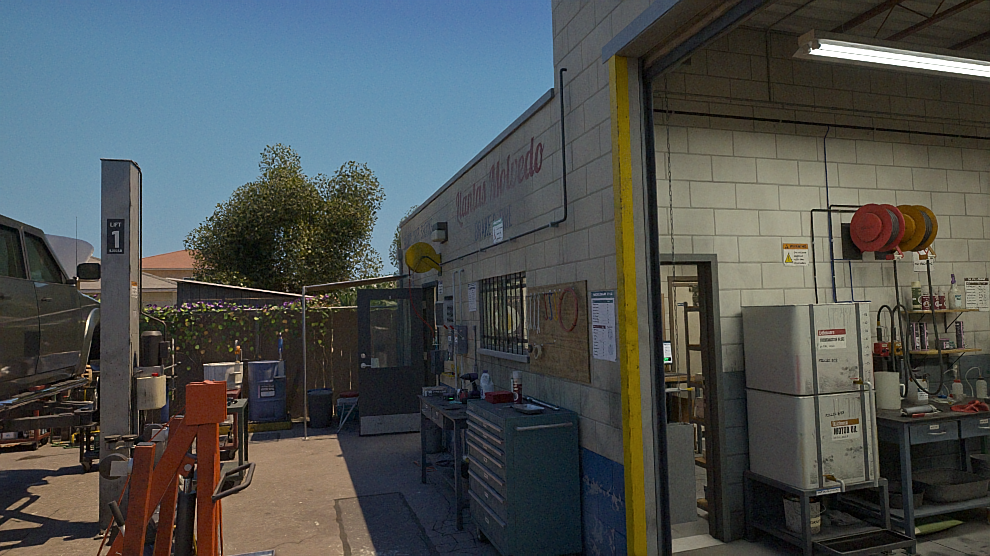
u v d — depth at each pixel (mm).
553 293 4461
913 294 5102
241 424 6179
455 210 7297
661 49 3518
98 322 6874
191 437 2649
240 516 5429
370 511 5465
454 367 7405
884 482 4255
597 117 3850
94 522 5379
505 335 5727
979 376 5433
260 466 7232
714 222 4671
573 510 4025
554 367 4490
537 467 3966
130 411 5248
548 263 4620
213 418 2669
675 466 3751
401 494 5948
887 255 4710
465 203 6856
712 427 4627
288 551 4587
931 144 5423
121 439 5194
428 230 8794
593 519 3957
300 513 5465
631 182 3603
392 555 4455
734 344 4661
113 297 5238
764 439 4407
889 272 5181
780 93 4938
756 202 4802
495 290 5919
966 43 5257
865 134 5192
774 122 4903
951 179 5474
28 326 5146
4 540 4994
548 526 3965
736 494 4585
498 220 5737
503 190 5593
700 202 4641
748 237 4757
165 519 2907
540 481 3966
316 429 9489
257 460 7540
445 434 7895
